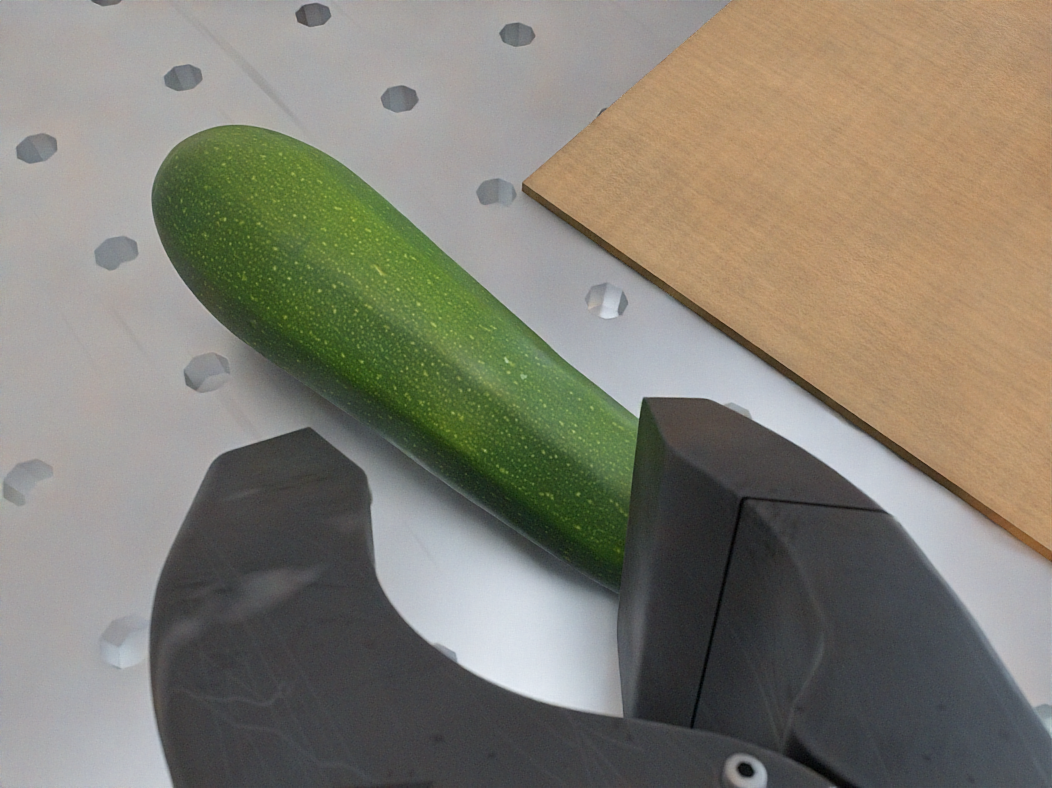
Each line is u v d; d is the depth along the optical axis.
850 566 0.095
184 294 0.240
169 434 0.220
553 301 0.244
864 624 0.087
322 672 0.080
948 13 0.303
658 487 0.131
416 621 0.201
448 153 0.268
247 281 0.189
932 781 0.072
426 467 0.195
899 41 0.295
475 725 0.075
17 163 0.259
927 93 0.284
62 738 0.186
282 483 0.116
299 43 0.288
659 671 0.141
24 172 0.258
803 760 0.075
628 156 0.265
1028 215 0.261
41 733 0.186
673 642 0.134
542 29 0.296
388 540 0.209
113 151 0.263
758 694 0.109
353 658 0.082
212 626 0.086
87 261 0.244
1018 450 0.224
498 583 0.206
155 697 0.080
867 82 0.285
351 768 0.071
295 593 0.091
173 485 0.214
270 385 0.228
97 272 0.242
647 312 0.244
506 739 0.074
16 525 0.207
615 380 0.233
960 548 0.215
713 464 0.118
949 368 0.234
